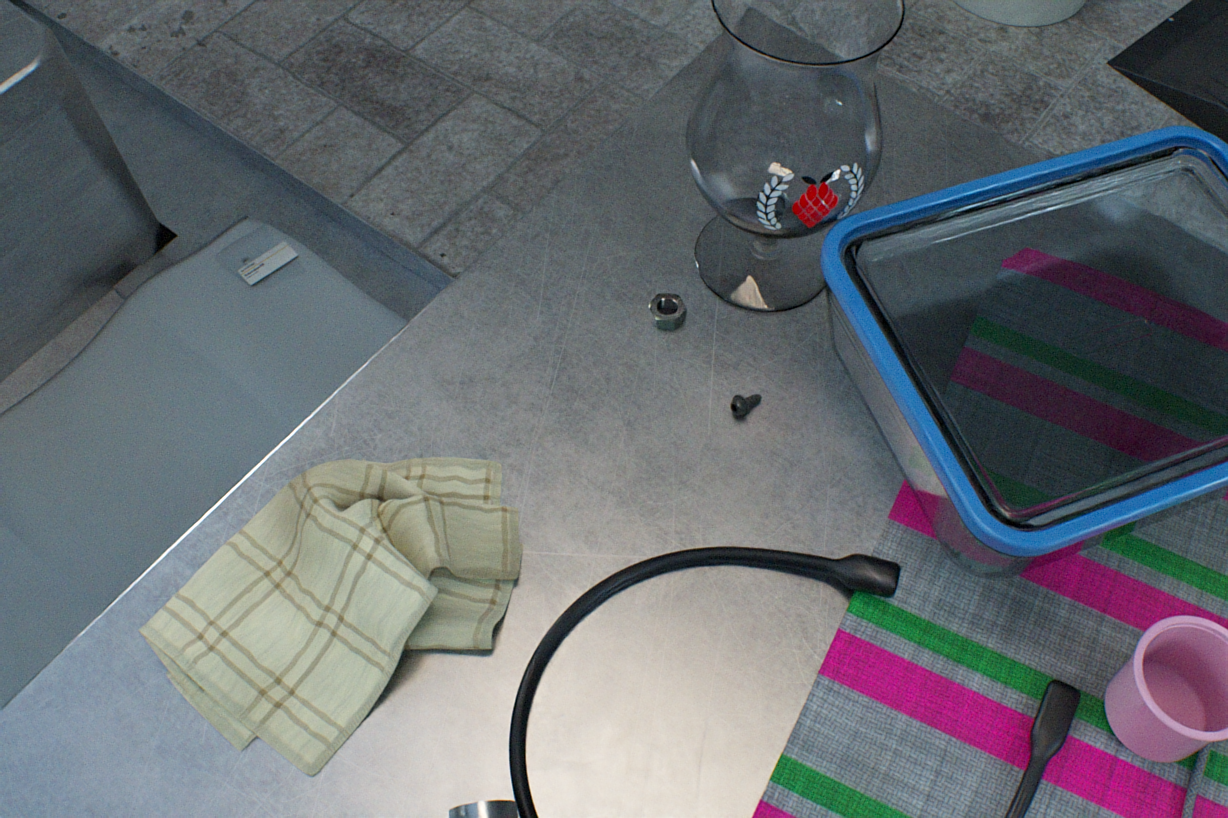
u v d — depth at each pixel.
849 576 0.503
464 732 0.481
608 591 0.509
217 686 0.484
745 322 0.592
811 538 0.528
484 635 0.492
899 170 0.648
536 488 0.542
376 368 0.578
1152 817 0.457
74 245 1.254
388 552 0.489
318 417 0.563
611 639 0.503
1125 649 0.495
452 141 1.507
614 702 0.488
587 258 0.615
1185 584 0.510
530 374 0.576
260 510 0.530
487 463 0.543
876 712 0.482
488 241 1.418
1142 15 1.633
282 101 1.550
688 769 0.472
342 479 0.518
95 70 1.527
